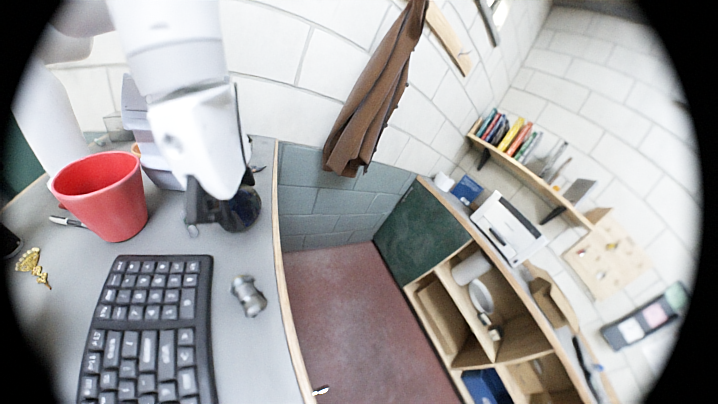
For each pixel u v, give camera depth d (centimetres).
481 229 74.3
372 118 43.7
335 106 52.3
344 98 51.1
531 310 38.0
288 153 59.1
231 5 16.5
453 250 80.9
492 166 94.5
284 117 47.9
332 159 55.7
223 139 10.5
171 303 8.2
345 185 86.5
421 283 125.3
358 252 141.1
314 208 89.9
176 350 5.9
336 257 127.1
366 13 29.5
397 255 122.4
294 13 24.6
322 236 116.4
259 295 13.4
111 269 5.4
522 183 74.9
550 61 37.5
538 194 64.9
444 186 102.6
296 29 28.3
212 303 11.4
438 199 91.7
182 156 7.5
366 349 76.6
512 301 71.9
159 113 5.1
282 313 14.5
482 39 41.0
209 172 9.5
